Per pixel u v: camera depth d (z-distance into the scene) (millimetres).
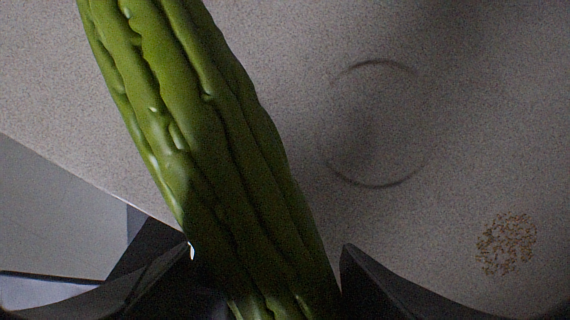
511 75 345
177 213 123
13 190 1249
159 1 111
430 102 347
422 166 356
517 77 346
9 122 333
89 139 340
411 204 362
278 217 118
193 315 427
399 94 344
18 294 416
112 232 1287
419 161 355
